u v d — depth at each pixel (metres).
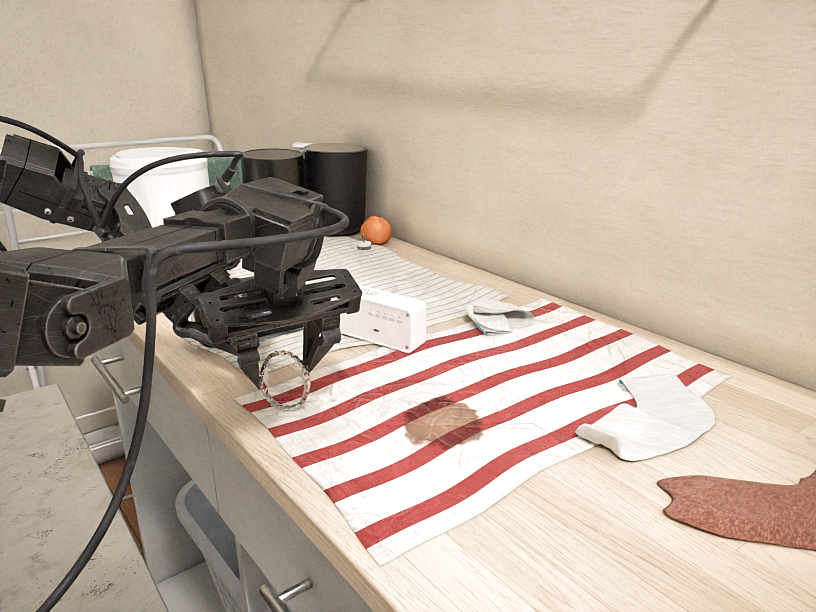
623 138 0.877
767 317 0.782
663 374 0.770
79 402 1.992
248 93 1.726
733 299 0.809
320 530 0.550
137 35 1.795
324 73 1.416
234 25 1.697
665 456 0.639
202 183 1.165
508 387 0.763
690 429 0.671
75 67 1.731
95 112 1.788
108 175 1.355
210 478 0.843
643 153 0.859
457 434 0.673
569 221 0.981
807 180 0.714
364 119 1.338
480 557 0.516
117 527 0.706
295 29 1.466
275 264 0.474
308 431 0.679
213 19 1.786
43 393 0.973
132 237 0.397
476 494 0.584
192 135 1.959
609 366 0.810
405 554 0.519
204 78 1.925
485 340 0.881
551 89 0.951
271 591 0.624
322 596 0.625
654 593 0.484
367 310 0.857
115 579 0.640
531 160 1.011
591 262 0.966
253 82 1.689
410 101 1.208
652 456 0.636
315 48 1.420
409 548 0.523
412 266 1.166
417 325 0.835
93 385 2.002
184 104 1.920
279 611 0.604
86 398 2.001
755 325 0.796
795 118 0.710
